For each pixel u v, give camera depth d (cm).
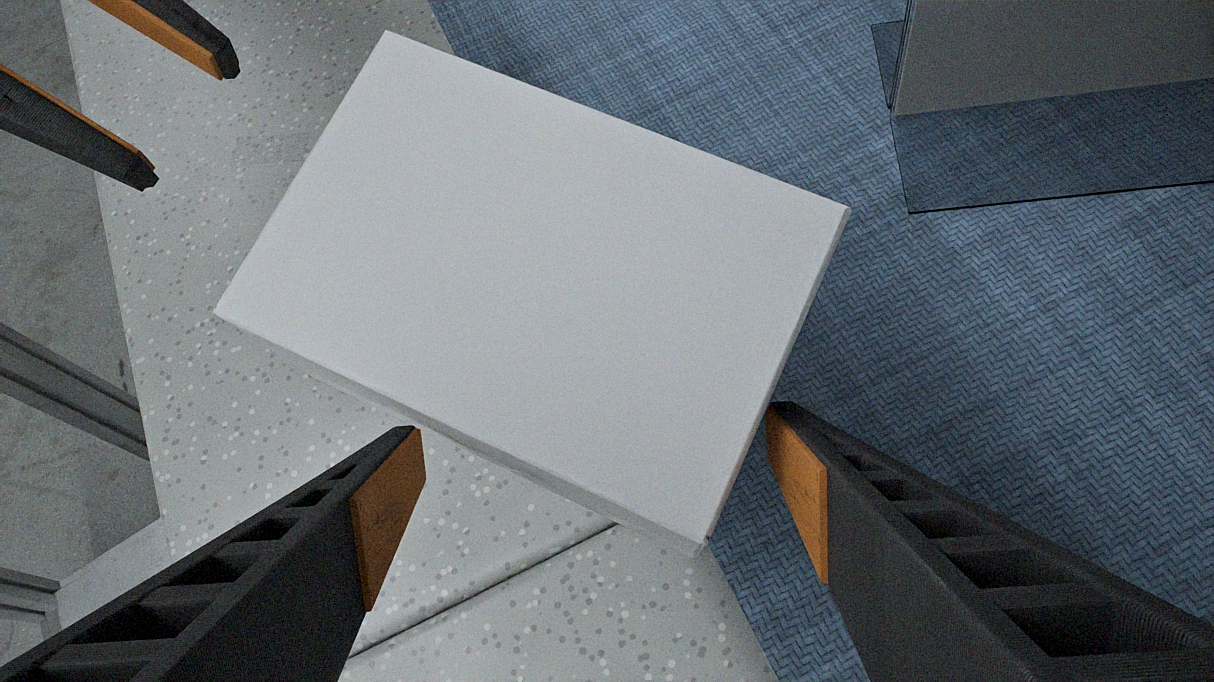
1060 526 19.8
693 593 20.7
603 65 28.2
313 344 14.0
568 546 22.1
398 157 14.9
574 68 28.3
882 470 10.9
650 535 16.3
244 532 10.2
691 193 14.4
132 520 128.5
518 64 28.8
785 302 13.7
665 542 16.2
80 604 107.8
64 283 150.9
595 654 20.5
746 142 25.9
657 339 13.7
